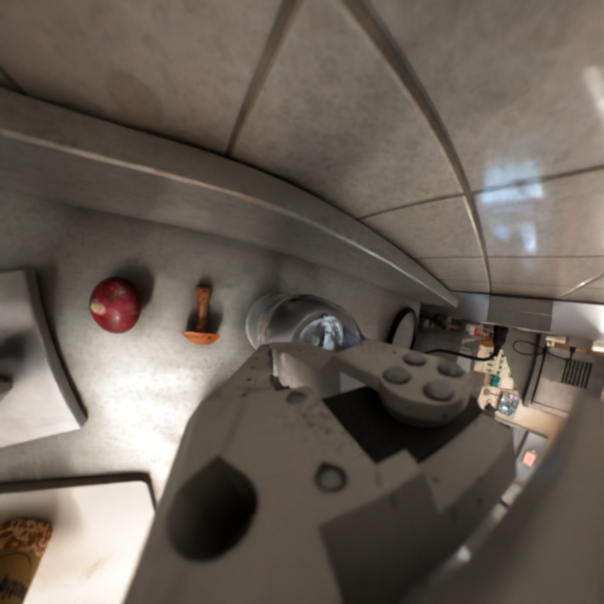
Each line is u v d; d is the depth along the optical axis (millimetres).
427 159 59
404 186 84
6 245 60
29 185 51
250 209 100
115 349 122
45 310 82
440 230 117
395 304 357
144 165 56
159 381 147
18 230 63
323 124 56
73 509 77
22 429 62
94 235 101
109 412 116
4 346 58
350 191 104
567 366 496
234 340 190
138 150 53
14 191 54
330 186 103
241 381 57
